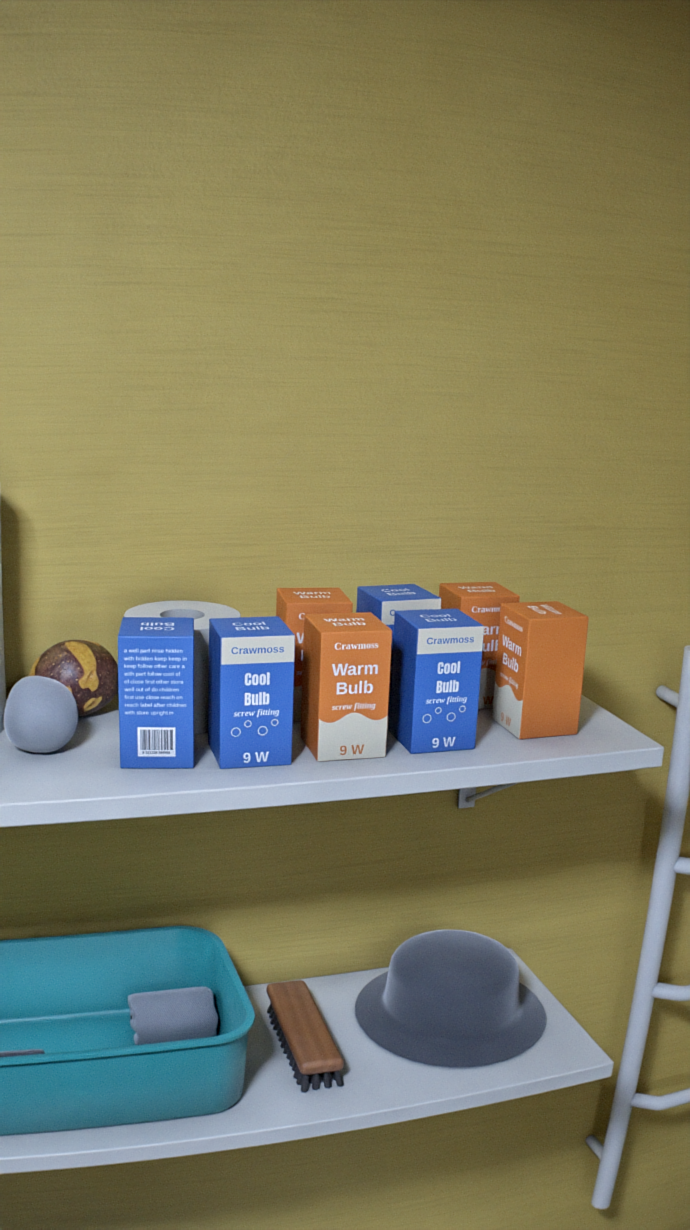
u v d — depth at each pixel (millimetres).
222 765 972
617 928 1447
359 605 1138
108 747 1008
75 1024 1181
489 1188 1510
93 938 1185
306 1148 1386
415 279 1142
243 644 950
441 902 1347
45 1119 995
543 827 1365
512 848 1359
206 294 1080
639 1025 1412
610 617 1319
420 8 1064
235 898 1258
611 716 1148
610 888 1425
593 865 1406
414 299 1147
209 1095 1043
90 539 1107
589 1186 1578
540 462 1239
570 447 1246
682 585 1341
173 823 1212
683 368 1267
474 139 1121
